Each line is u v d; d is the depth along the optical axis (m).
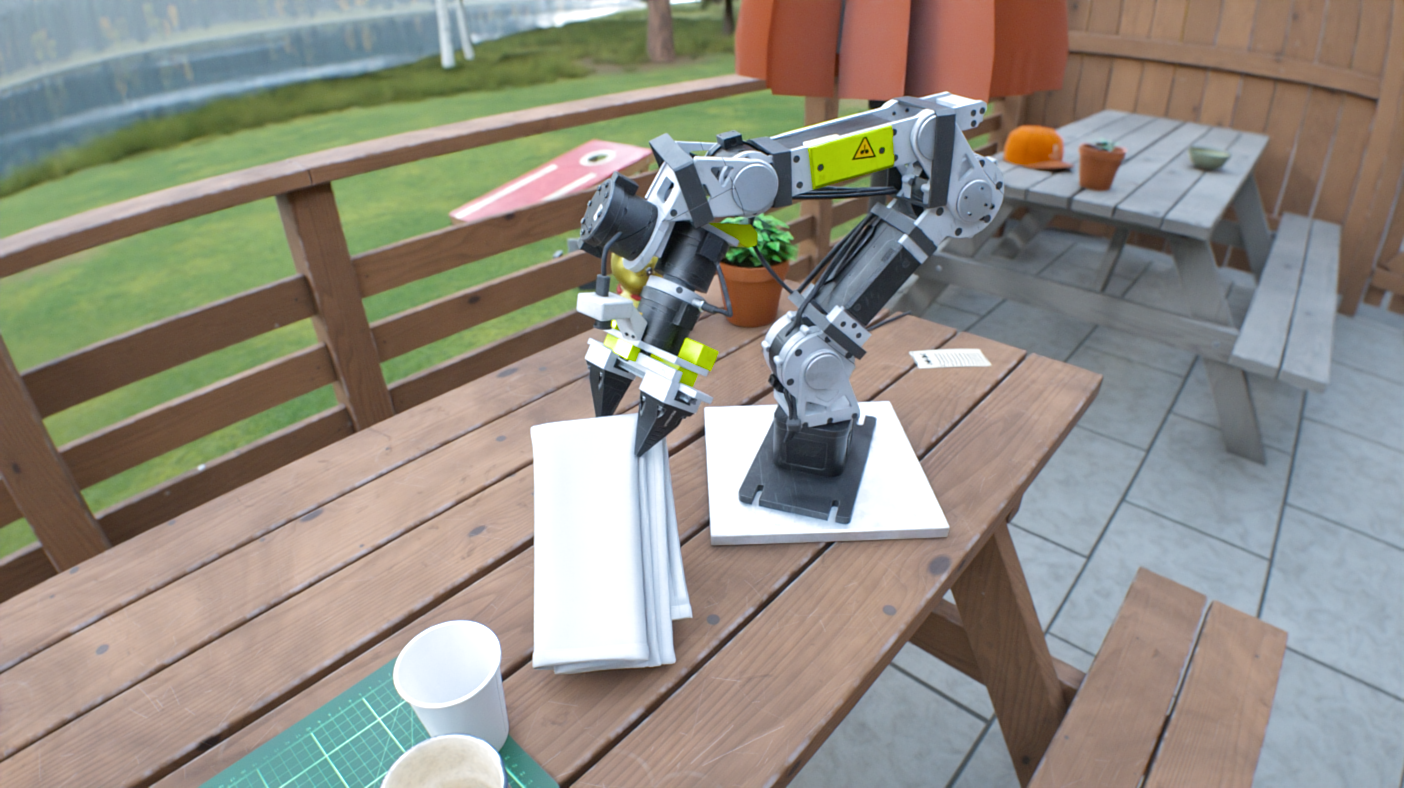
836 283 0.745
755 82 2.041
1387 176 2.588
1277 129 2.879
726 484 0.812
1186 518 1.831
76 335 3.115
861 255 0.735
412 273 1.511
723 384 1.043
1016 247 3.491
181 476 1.288
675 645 0.638
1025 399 0.984
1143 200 1.849
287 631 0.655
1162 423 2.230
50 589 0.693
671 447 0.910
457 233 1.559
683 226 0.647
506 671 0.620
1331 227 2.668
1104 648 0.974
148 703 0.577
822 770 1.283
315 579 0.719
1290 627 1.484
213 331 1.243
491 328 2.986
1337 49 2.568
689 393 0.602
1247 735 0.831
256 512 0.811
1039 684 0.958
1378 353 2.609
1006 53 1.369
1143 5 3.058
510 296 1.723
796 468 0.811
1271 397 2.344
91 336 3.094
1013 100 3.454
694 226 0.622
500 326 3.000
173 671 0.609
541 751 0.550
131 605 0.679
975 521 0.769
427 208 4.644
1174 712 0.875
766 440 0.869
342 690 0.598
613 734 0.563
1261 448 2.001
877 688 1.434
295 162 1.280
